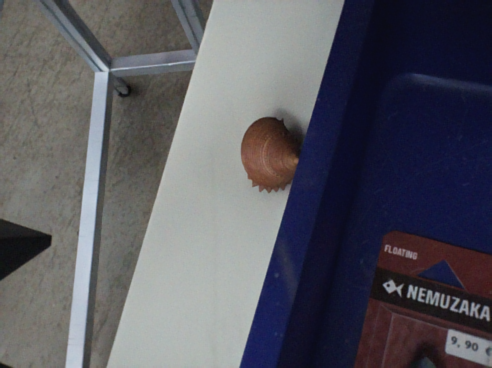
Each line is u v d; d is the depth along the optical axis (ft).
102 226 3.881
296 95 0.837
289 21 0.887
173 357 0.731
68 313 3.697
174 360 0.729
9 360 3.655
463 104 0.769
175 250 0.784
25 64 4.534
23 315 3.751
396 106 0.786
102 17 4.562
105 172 3.629
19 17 4.732
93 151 3.592
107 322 3.625
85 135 4.179
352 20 0.451
